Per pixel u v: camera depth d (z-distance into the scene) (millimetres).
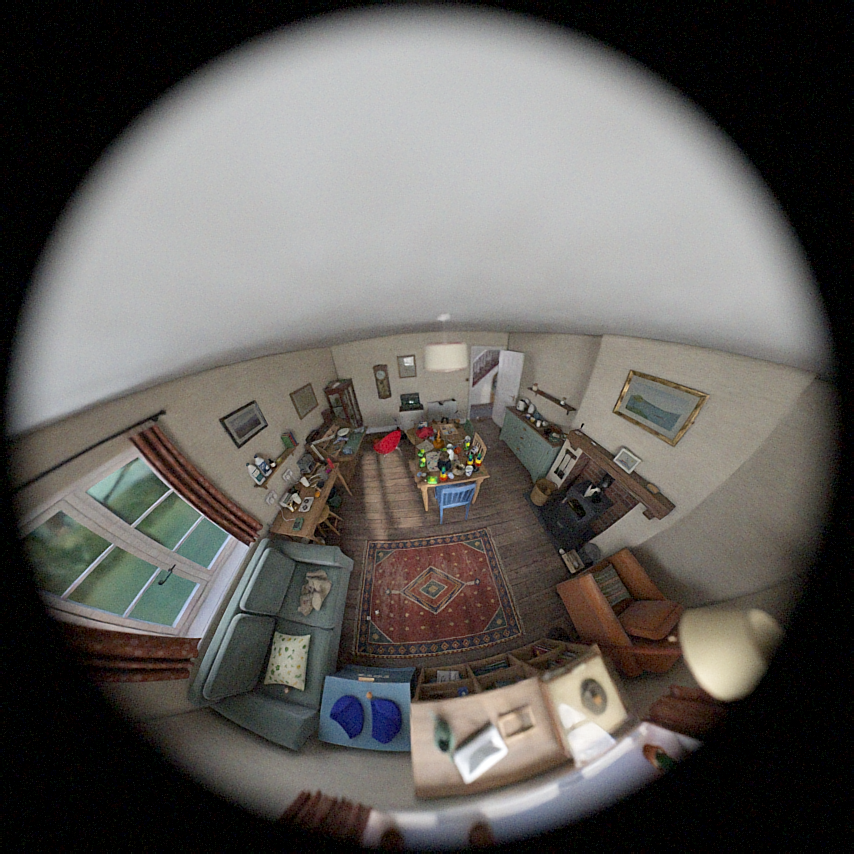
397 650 782
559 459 1842
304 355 2121
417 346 3163
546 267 233
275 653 428
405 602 1161
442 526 1924
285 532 1159
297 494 1468
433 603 1143
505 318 1116
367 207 105
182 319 139
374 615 1042
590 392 1290
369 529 1927
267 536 1122
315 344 1846
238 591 581
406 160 55
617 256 118
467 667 588
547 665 403
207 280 104
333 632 745
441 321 1427
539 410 2578
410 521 2022
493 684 393
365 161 51
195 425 645
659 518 527
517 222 126
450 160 56
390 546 1712
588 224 88
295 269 191
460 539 1736
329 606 862
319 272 230
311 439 2048
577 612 670
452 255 239
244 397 1114
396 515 2113
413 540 1776
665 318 236
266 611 628
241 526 831
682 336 299
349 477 2565
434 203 109
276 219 80
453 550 1625
